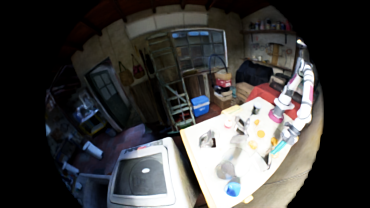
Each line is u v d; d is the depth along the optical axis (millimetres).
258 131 430
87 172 929
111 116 1834
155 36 1062
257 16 602
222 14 963
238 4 519
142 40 1085
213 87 1940
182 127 1738
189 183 480
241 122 520
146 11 708
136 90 1610
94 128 2179
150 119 2108
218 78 1818
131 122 2449
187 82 1901
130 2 373
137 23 784
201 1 676
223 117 660
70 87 1201
